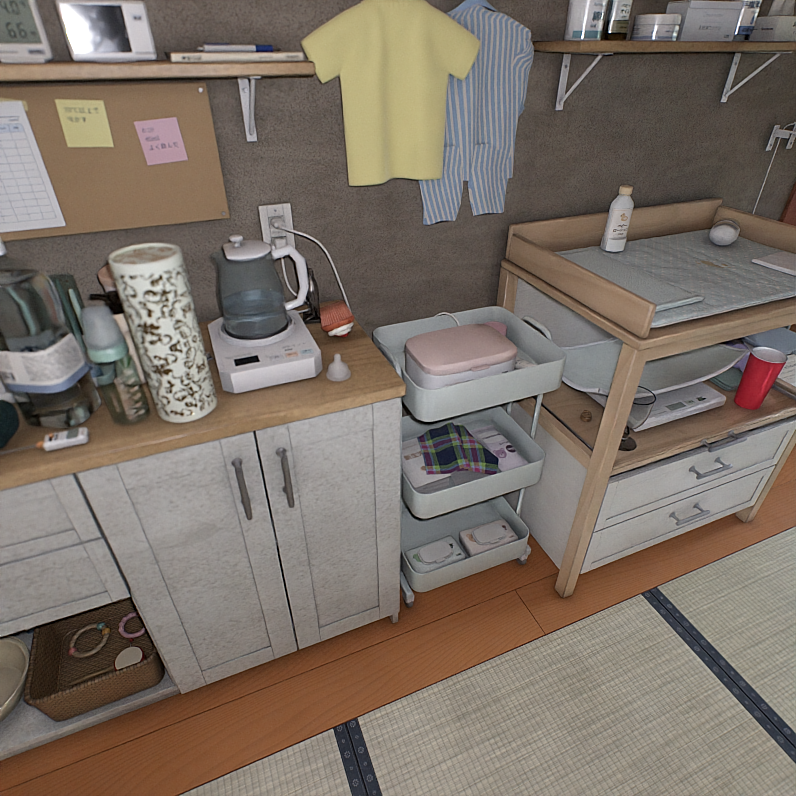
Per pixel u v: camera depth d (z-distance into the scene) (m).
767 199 1.755
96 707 1.184
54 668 1.241
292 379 0.981
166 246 0.801
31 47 0.794
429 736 1.225
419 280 1.395
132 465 0.858
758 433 1.458
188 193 1.051
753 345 1.707
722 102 1.472
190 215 1.073
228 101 1.015
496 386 1.123
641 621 1.469
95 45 0.814
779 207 1.799
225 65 0.832
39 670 1.174
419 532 1.620
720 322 1.113
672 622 1.466
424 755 1.192
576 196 1.448
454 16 1.038
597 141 1.382
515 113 1.197
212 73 0.831
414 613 1.488
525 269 1.359
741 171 1.641
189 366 0.836
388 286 1.368
